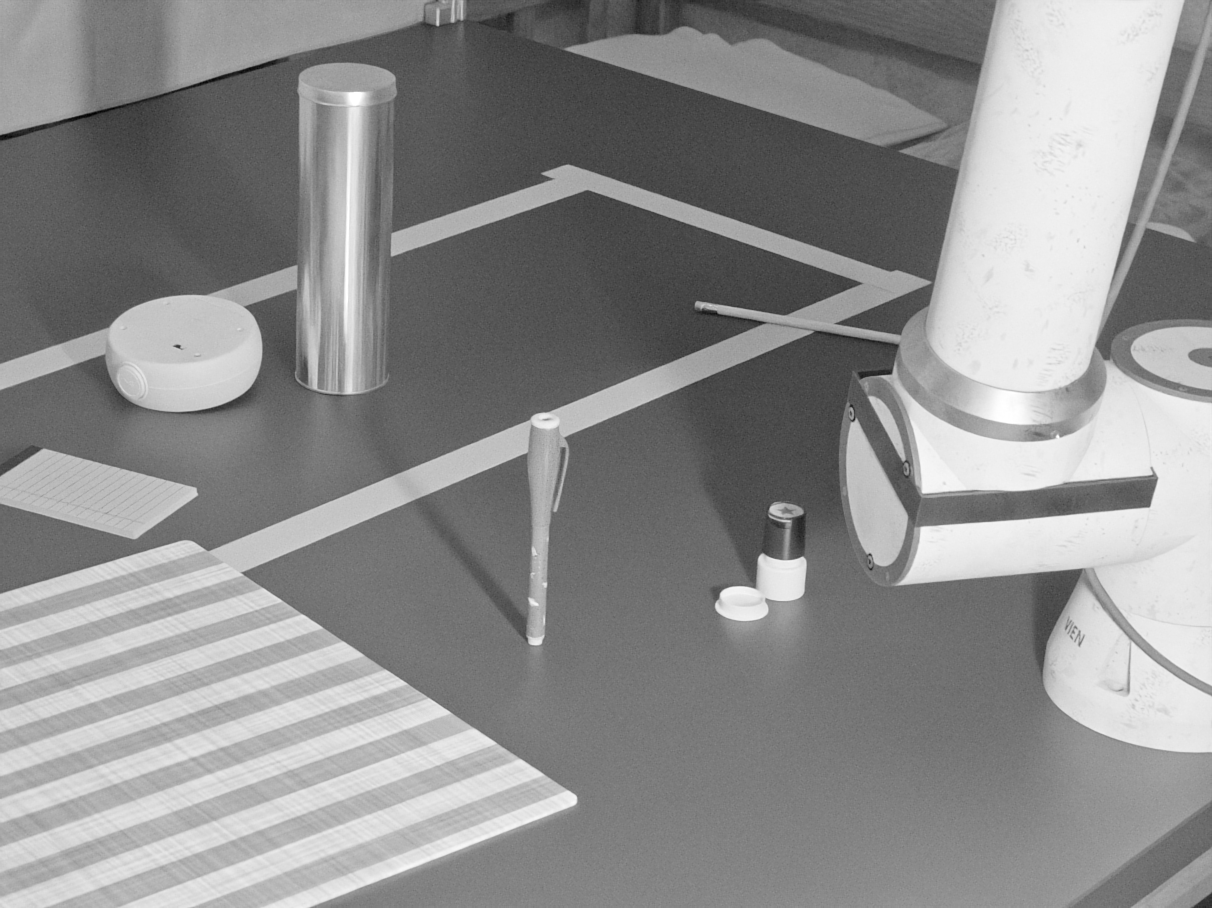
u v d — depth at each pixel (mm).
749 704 1833
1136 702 1804
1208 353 1793
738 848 1687
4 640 1853
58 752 1739
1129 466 1736
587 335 2332
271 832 1674
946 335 1686
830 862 1679
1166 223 3502
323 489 2069
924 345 1705
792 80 3835
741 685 1853
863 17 4045
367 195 2154
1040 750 1800
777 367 2295
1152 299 2458
